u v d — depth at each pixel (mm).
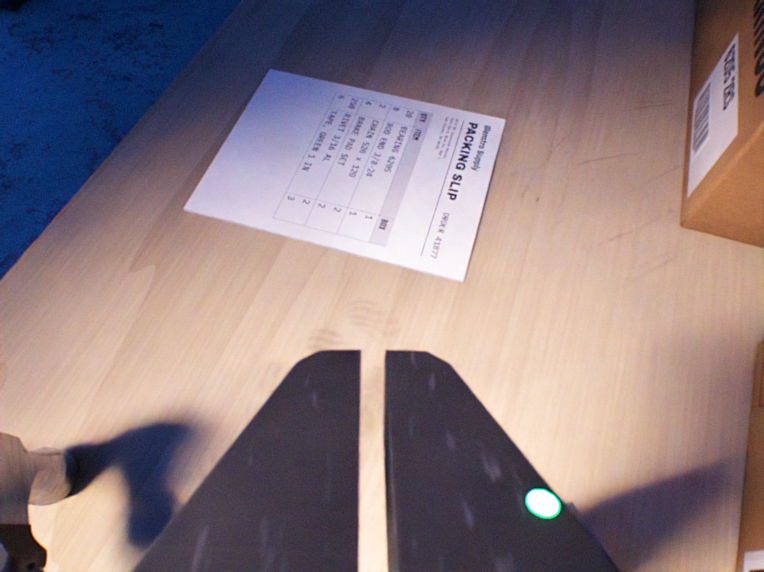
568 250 351
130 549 260
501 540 84
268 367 308
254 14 475
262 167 382
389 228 356
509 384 304
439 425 106
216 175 378
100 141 1593
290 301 330
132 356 311
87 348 313
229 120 408
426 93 426
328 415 108
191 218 361
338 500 90
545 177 383
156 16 1900
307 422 106
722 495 276
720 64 374
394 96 420
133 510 269
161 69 1758
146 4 1935
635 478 279
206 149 393
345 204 366
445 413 110
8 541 211
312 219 359
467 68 441
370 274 340
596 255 349
